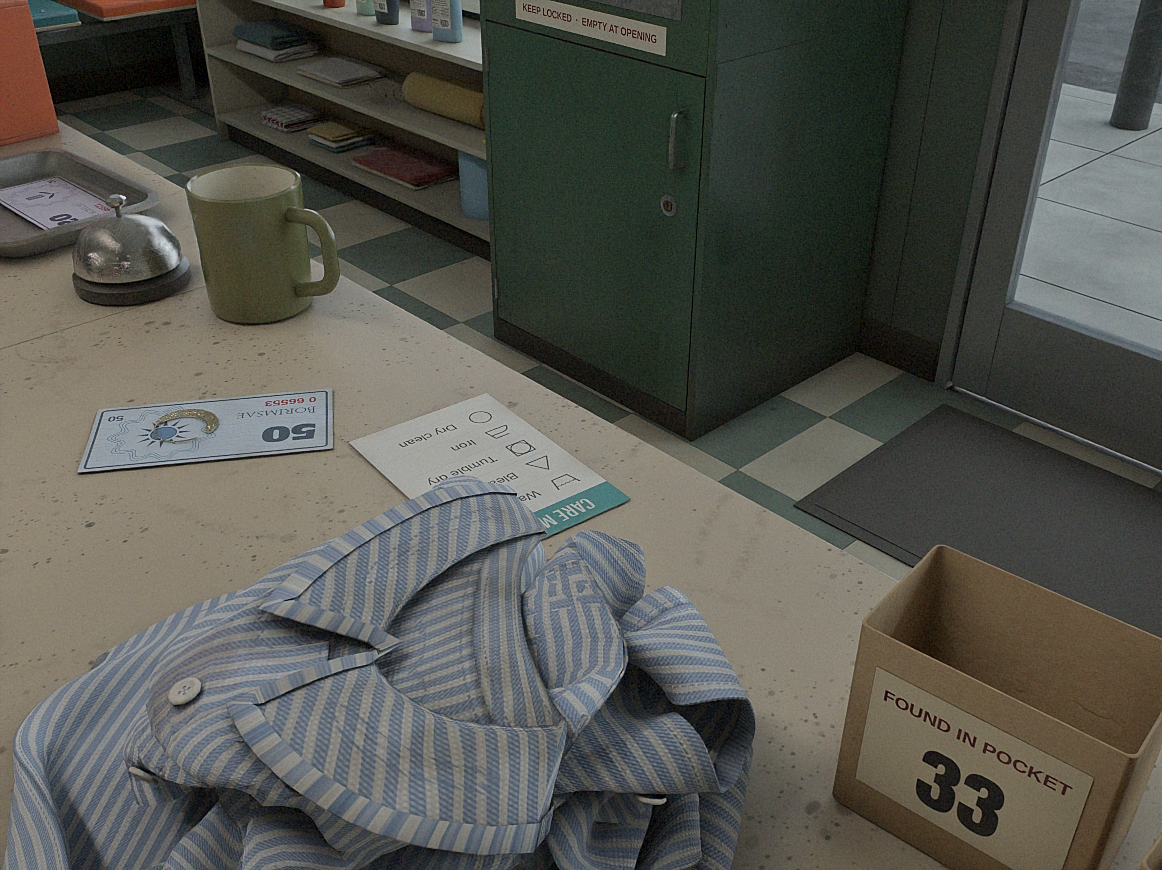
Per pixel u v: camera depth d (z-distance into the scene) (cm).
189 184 80.2
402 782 34.9
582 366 259.5
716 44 197.8
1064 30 213.6
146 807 45.8
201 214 78.6
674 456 236.6
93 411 72.4
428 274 313.4
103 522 62.5
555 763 35.9
